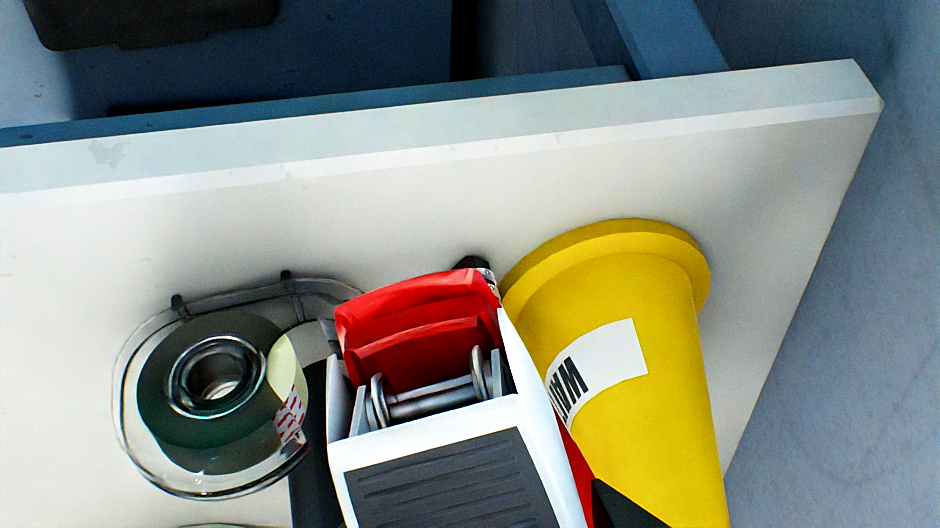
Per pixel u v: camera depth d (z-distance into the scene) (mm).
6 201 336
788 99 381
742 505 626
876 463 466
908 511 445
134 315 385
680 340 390
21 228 342
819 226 430
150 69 1050
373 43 1082
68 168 344
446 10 1070
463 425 165
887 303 441
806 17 477
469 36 1277
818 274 497
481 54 1243
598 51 491
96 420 428
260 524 519
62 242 351
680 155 381
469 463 167
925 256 410
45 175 341
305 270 386
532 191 379
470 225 386
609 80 447
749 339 484
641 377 377
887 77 420
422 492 169
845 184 413
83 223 346
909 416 435
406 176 360
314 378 417
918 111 402
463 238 390
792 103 380
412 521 171
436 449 166
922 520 436
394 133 361
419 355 197
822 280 494
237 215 358
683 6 467
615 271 397
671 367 381
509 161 365
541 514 171
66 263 358
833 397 498
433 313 184
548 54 937
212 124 419
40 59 1016
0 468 439
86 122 417
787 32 497
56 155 348
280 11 1031
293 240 373
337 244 379
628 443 369
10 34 989
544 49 949
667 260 409
